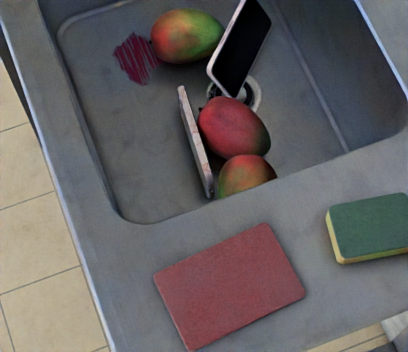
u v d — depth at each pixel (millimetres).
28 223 1907
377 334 1802
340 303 918
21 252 1879
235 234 950
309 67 1323
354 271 932
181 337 900
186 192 1249
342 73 1198
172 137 1285
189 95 1313
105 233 951
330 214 926
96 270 933
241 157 1171
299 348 897
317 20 1224
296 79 1324
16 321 1818
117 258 940
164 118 1298
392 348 1603
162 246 945
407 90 1022
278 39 1353
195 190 1250
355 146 1242
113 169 1264
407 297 919
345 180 975
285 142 1281
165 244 946
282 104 1306
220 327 899
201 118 1216
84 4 1353
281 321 910
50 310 1827
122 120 1297
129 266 936
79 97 1313
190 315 905
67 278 1855
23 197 1932
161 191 1250
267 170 1168
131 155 1273
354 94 1181
